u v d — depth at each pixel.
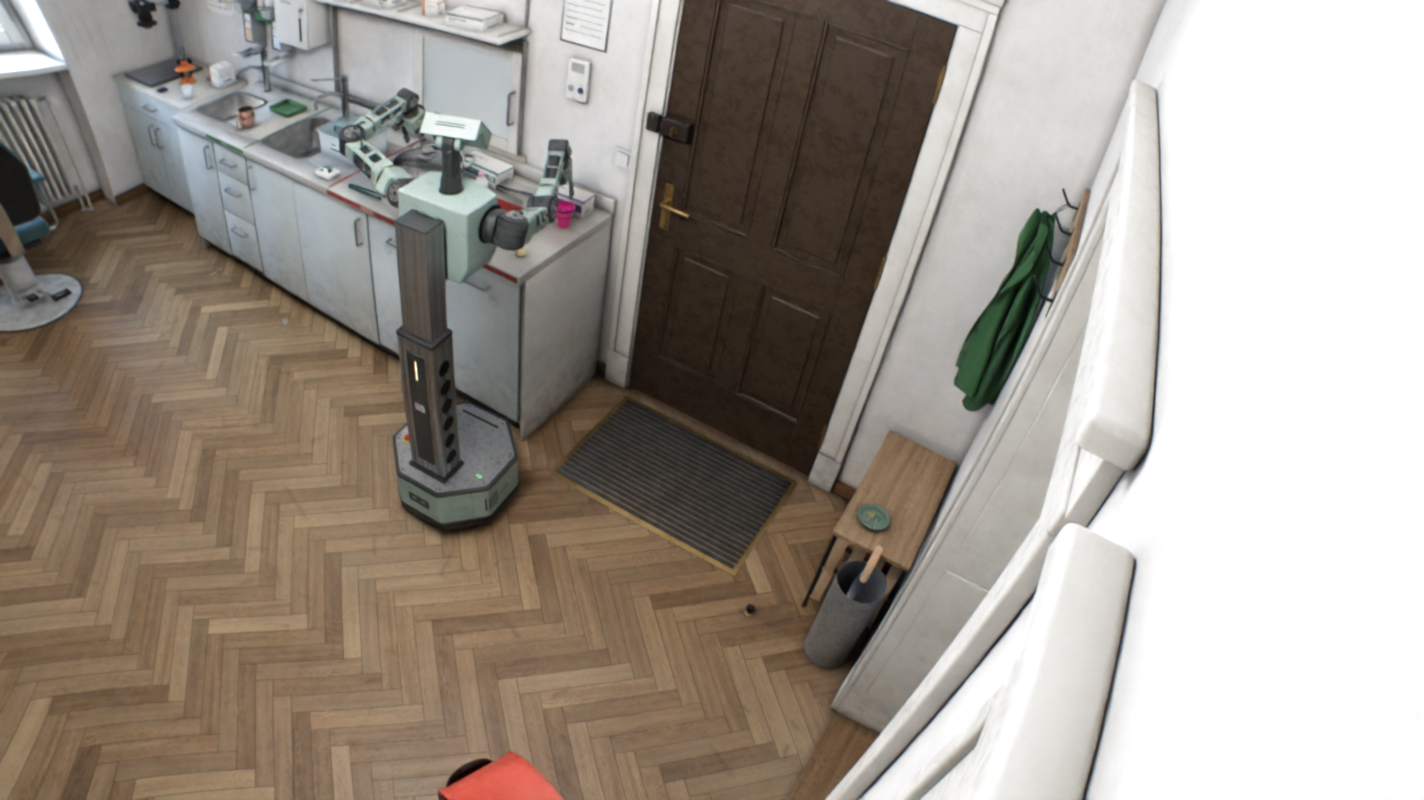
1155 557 0.418
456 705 2.641
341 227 3.408
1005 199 2.557
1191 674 0.294
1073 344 1.655
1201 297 0.550
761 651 3.011
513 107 3.325
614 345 3.829
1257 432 0.340
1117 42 2.070
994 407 2.761
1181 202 0.766
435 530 3.174
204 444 3.250
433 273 2.452
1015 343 2.671
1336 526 0.233
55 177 4.150
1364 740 0.179
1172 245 0.739
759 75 2.753
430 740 2.522
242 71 3.763
